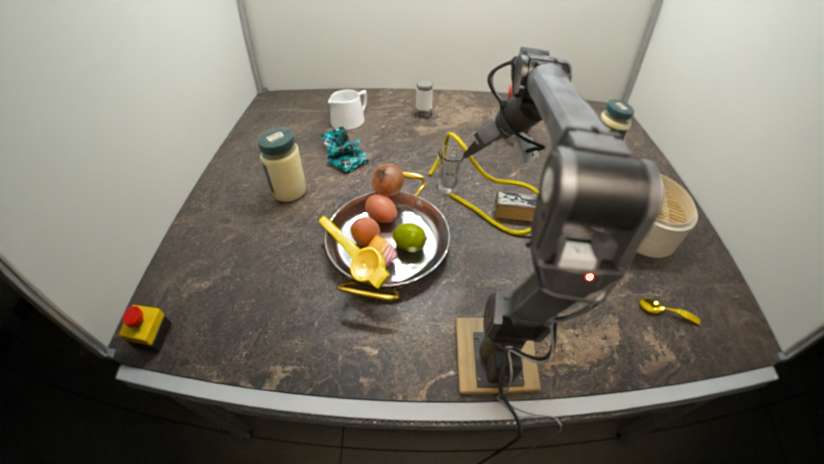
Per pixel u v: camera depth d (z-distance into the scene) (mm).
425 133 1068
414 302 671
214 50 941
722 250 747
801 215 525
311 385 556
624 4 988
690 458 985
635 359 573
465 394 548
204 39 880
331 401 541
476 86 1262
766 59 585
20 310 1299
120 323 611
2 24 314
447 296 680
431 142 1035
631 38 1070
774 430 984
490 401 542
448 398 544
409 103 1199
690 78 870
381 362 588
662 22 965
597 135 274
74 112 485
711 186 814
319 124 1107
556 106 330
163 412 1129
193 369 561
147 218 714
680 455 1000
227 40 1008
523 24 1082
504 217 818
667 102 993
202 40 871
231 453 1056
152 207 731
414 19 1093
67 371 1182
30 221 410
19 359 1176
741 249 700
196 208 845
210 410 859
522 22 1077
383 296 608
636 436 1020
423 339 618
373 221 735
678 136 951
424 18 1089
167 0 691
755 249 654
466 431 1140
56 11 404
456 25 1102
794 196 543
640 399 523
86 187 530
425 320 645
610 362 573
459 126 1098
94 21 492
